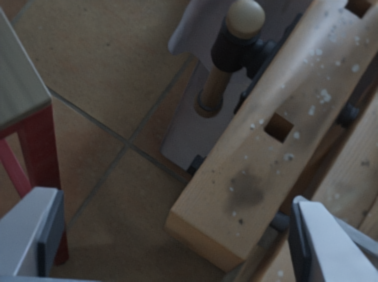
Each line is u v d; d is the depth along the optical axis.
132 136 1.573
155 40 1.632
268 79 0.702
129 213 1.530
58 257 1.386
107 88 1.592
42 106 0.657
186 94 1.335
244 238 0.661
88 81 1.591
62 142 1.551
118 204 1.532
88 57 1.605
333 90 0.707
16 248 0.193
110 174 1.546
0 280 0.139
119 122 1.576
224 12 1.088
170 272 1.508
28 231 0.203
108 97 1.587
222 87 0.857
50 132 0.731
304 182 0.974
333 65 0.713
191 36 1.180
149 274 1.503
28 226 0.206
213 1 1.081
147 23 1.640
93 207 1.524
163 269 1.508
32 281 0.139
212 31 1.150
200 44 1.189
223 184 0.672
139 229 1.524
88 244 1.504
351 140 0.696
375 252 0.661
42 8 1.622
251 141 0.685
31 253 0.198
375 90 0.730
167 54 1.627
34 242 0.202
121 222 1.523
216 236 0.659
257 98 0.696
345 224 0.668
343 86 0.709
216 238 0.659
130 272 1.499
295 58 0.711
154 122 1.584
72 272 1.486
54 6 1.626
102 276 1.491
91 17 1.629
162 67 1.618
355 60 0.717
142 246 1.515
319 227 0.217
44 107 0.662
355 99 1.100
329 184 0.683
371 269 0.192
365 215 0.679
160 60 1.621
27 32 1.604
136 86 1.600
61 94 1.578
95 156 1.552
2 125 0.644
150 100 1.596
